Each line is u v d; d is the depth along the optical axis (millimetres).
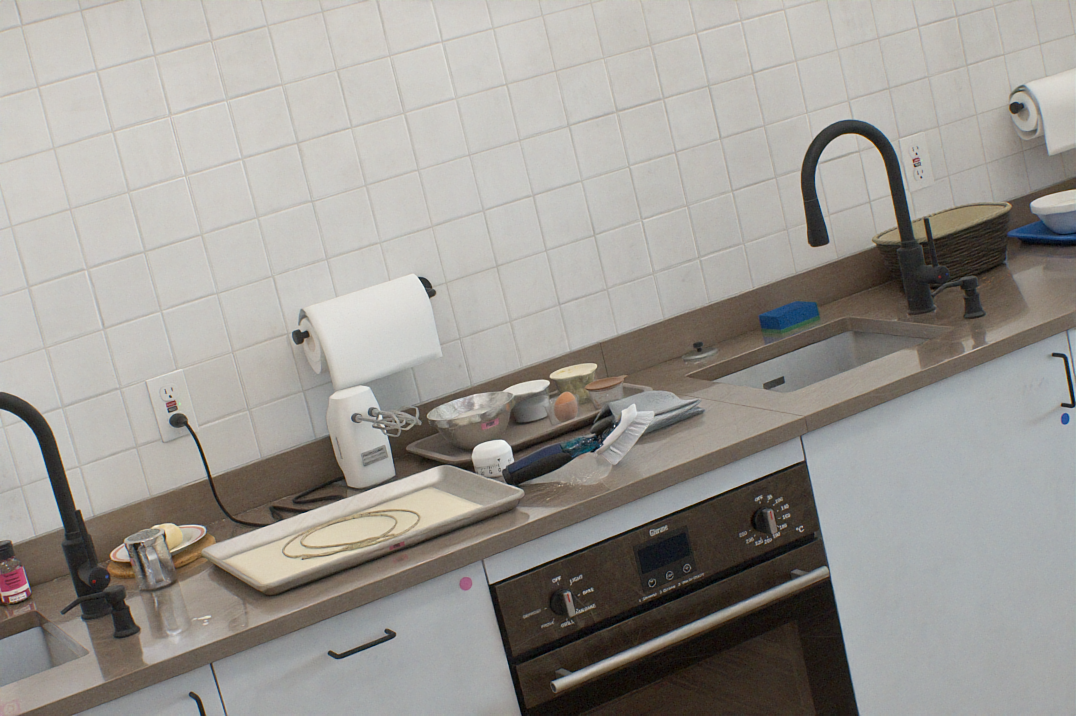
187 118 3575
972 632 3651
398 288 3683
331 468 3735
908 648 3586
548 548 3235
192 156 3585
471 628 3184
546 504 3260
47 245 3478
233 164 3621
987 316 3780
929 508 3580
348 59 3705
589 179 3953
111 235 3530
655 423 3534
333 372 3604
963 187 4376
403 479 3527
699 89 4050
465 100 3819
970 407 3604
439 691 3167
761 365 3979
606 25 3943
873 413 3506
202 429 3636
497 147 3858
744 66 4094
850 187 4238
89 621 3210
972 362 3566
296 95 3665
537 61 3881
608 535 3283
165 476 3611
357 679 3102
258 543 3416
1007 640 3692
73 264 3503
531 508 3257
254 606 3087
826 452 3467
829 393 3512
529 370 3905
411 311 3674
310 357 3661
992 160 4407
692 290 4081
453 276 3838
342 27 3694
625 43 3965
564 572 3243
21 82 3432
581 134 3937
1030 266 4104
